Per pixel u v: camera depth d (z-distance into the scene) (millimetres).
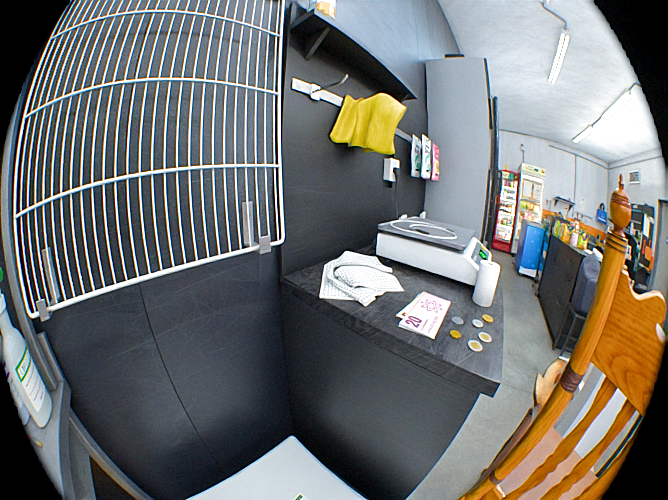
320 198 549
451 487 563
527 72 1469
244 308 462
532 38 854
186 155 300
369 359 362
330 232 606
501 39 1206
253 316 485
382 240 617
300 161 475
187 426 366
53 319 117
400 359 316
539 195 3142
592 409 69
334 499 355
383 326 343
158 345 310
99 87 116
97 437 156
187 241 337
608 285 82
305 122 458
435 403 279
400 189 896
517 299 2137
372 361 358
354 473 479
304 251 546
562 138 2519
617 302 66
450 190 1066
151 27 153
